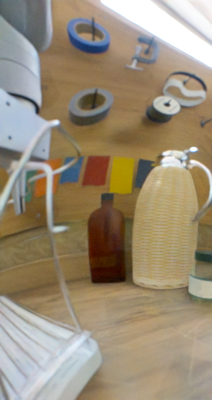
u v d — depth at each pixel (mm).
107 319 199
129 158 290
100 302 241
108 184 294
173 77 152
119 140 240
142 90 152
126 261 420
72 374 91
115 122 194
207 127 362
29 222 180
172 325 212
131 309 236
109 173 280
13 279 186
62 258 289
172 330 202
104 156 243
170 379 131
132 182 333
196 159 412
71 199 245
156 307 254
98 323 186
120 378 119
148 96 180
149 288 329
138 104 188
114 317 207
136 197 361
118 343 161
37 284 253
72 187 231
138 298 276
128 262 426
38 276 250
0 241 125
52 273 279
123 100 150
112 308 229
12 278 183
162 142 317
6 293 173
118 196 328
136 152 292
